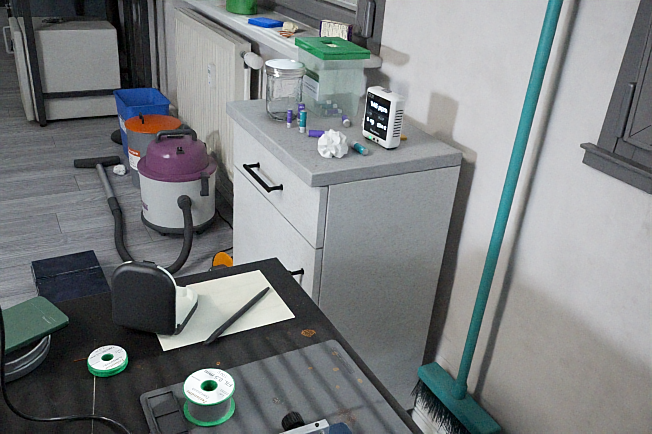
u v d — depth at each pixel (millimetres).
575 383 1156
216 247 2383
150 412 635
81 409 636
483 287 1235
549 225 1150
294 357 730
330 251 1199
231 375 694
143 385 674
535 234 1185
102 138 3333
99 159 2987
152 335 751
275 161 1284
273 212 1341
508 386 1327
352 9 1623
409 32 1435
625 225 1004
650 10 901
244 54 2152
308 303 837
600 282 1067
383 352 1426
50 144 3201
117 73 3530
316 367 717
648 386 1014
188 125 2878
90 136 3347
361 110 1461
